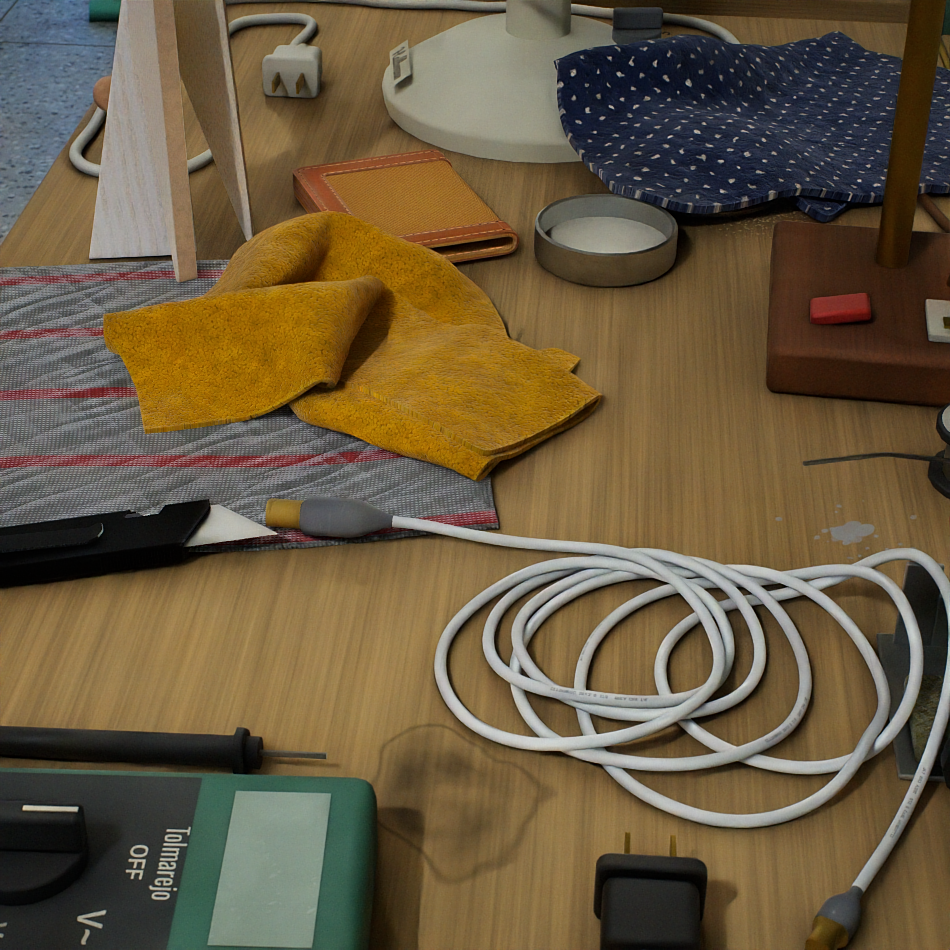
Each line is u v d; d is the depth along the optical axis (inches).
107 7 141.92
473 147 37.32
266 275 30.57
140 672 23.94
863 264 31.81
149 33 30.58
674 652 24.42
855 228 32.97
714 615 24.70
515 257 33.77
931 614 24.20
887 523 26.94
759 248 34.21
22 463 27.83
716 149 35.54
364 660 24.20
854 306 29.92
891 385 29.44
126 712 23.29
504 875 21.06
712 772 22.52
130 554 25.44
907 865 21.26
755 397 29.81
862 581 25.76
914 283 31.26
